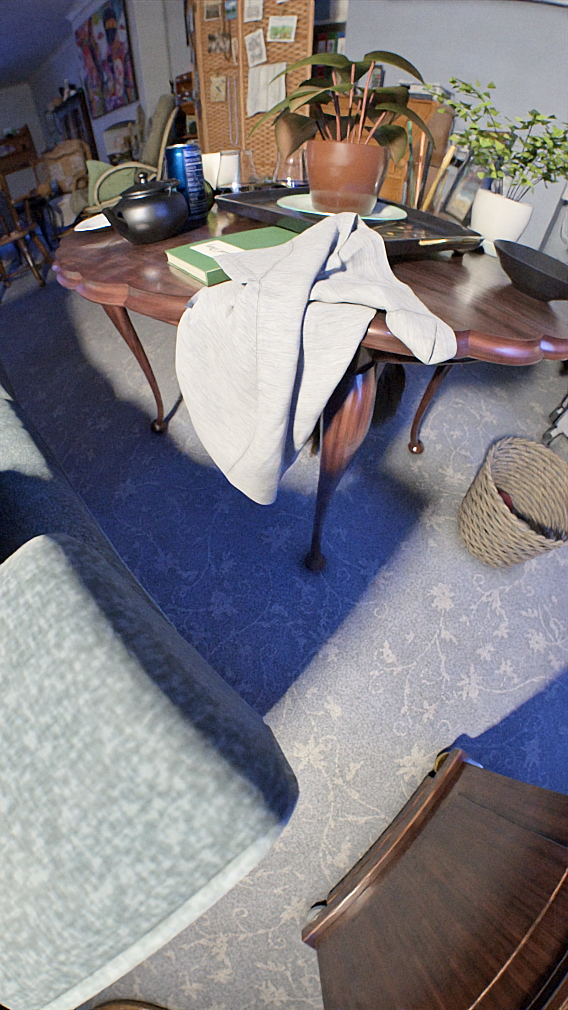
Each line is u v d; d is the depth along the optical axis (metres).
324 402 0.272
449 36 0.610
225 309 0.238
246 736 0.086
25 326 1.472
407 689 0.627
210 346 0.269
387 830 0.453
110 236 0.395
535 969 0.093
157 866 0.052
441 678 0.638
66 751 0.066
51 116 2.665
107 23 1.058
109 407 1.061
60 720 0.070
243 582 0.751
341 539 0.819
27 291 1.812
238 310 0.226
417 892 0.277
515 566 0.785
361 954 0.223
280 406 0.263
